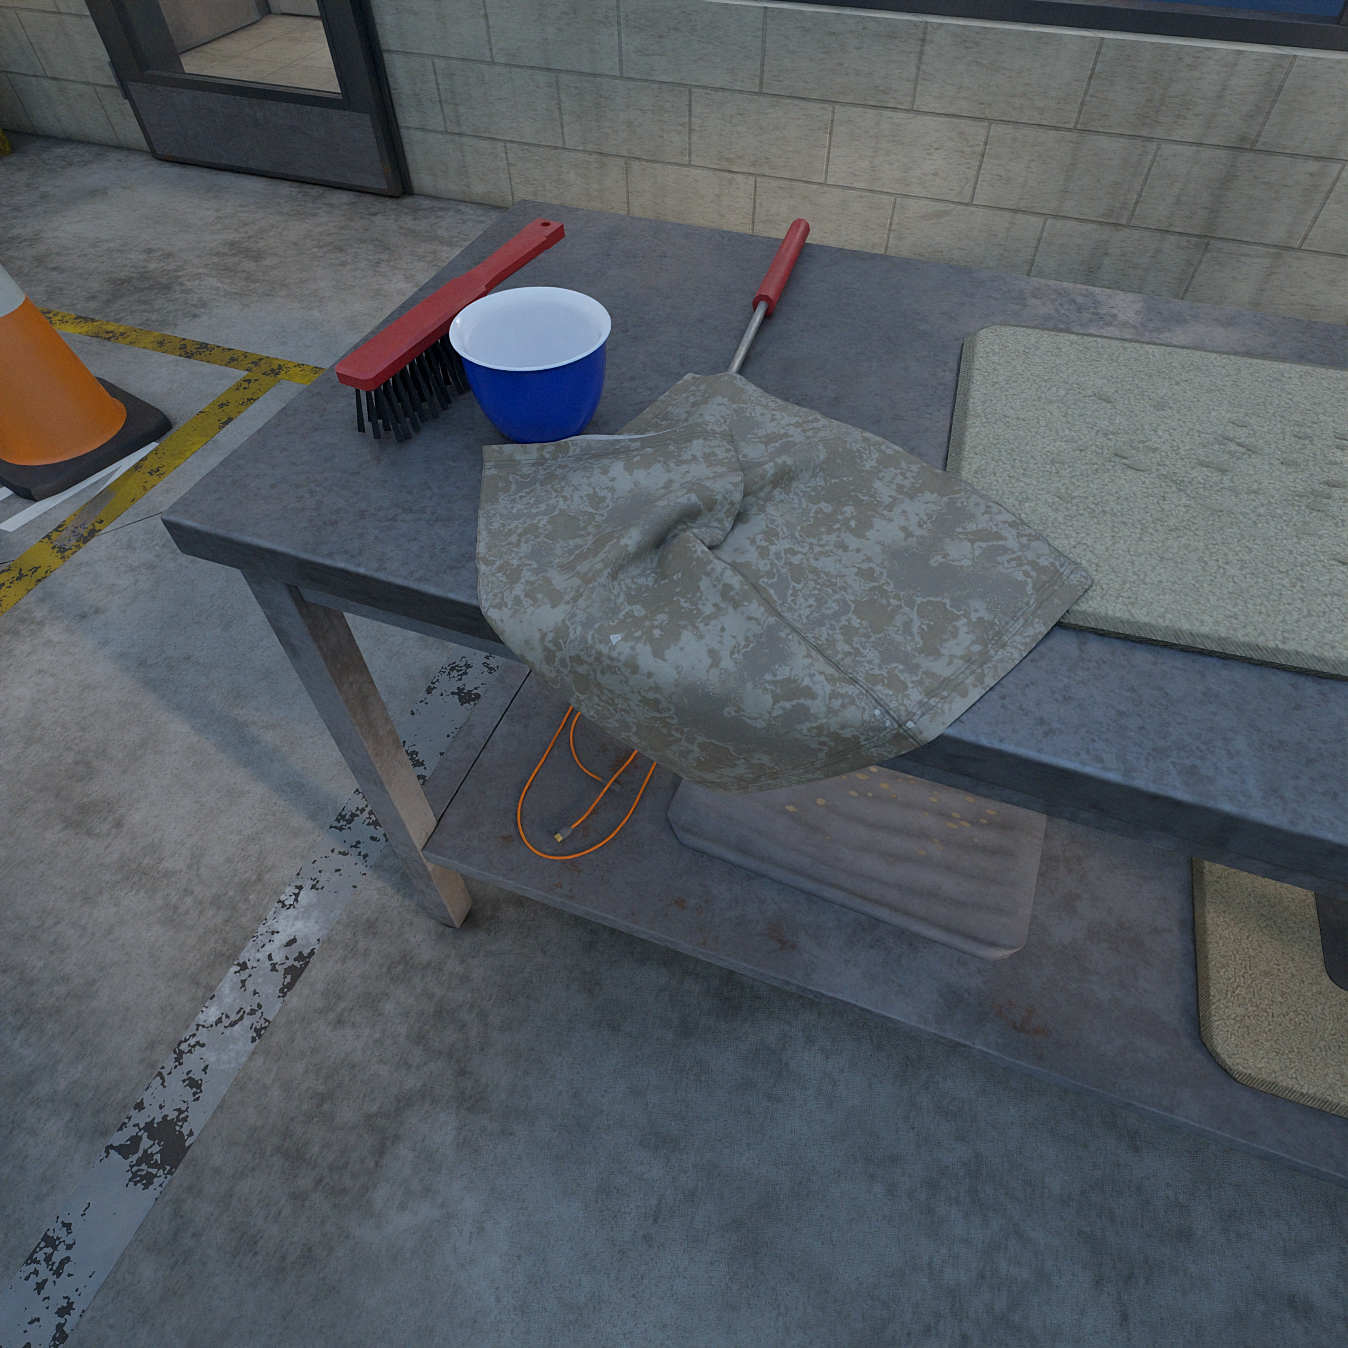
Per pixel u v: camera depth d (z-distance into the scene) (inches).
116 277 98.94
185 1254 38.86
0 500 73.23
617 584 22.20
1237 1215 39.61
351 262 101.02
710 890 39.55
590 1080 43.47
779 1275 38.25
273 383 84.52
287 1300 37.76
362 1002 46.03
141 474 75.36
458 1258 38.71
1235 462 25.65
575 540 23.73
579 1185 40.52
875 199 94.26
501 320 26.49
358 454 26.68
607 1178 40.70
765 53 87.72
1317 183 80.00
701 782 24.43
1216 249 86.63
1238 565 22.80
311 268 100.11
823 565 23.24
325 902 49.65
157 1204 40.12
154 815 53.45
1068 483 25.03
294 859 51.46
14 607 65.07
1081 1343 36.67
